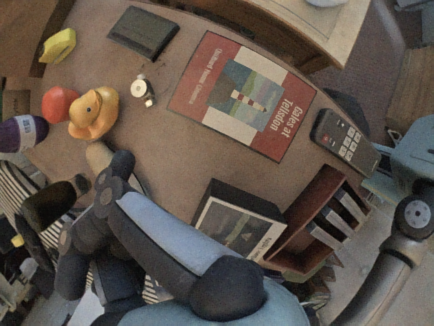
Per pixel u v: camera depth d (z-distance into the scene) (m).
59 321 1.018
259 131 0.226
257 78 0.200
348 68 0.778
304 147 0.249
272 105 0.213
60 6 0.098
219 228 0.221
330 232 0.250
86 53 0.176
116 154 0.099
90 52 0.177
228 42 0.181
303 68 0.302
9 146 0.116
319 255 0.277
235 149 0.248
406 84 0.669
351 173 0.267
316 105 0.224
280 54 0.523
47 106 0.150
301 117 0.219
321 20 0.168
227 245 0.233
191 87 0.203
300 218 0.241
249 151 0.250
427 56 0.395
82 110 0.145
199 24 0.179
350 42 0.179
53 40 0.118
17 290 0.502
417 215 0.167
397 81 0.759
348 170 0.264
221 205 0.208
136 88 0.180
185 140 0.242
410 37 0.543
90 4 0.134
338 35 0.177
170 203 0.278
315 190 0.245
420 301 0.309
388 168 0.441
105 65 0.191
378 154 0.229
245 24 0.257
